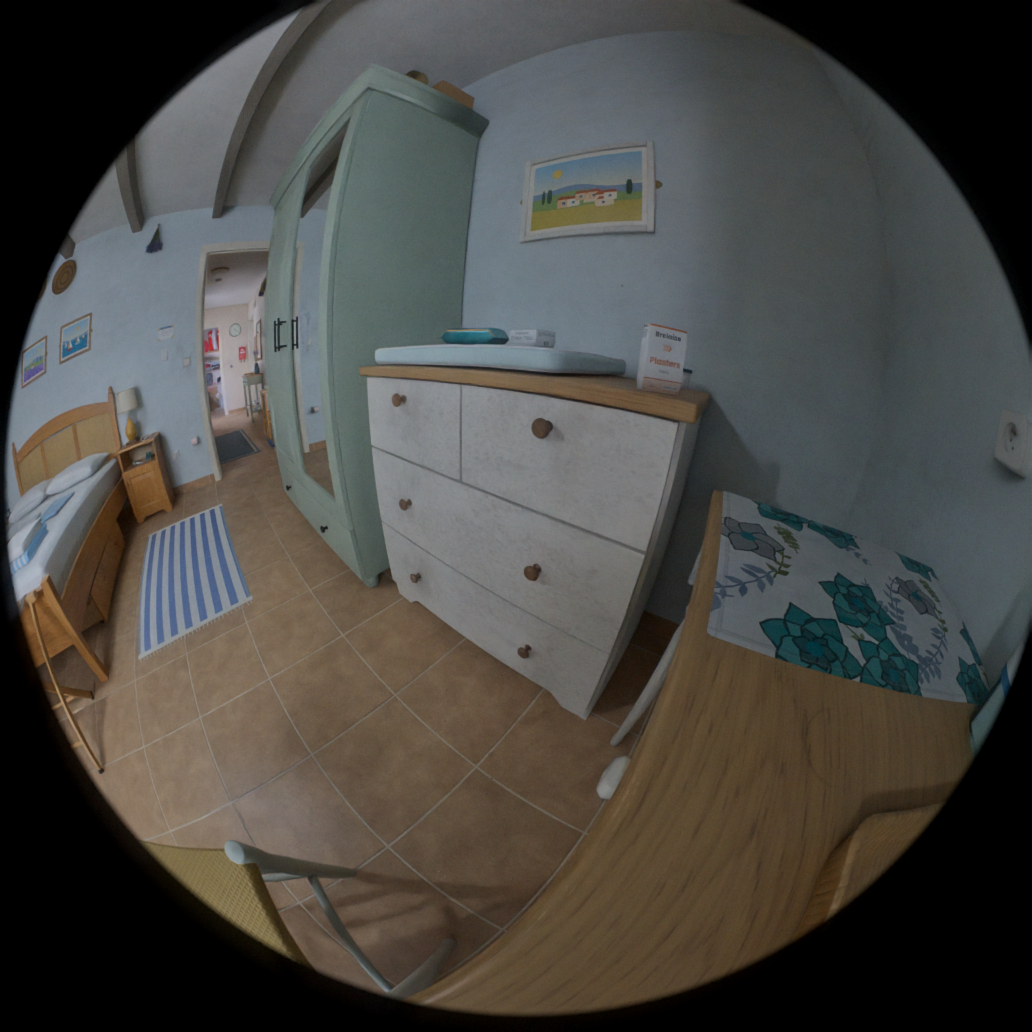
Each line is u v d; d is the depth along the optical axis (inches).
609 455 18.51
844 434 21.20
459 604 34.19
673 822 2.75
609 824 2.94
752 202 18.34
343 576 47.77
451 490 28.42
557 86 20.92
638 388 18.15
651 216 25.08
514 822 18.05
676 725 4.60
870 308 14.84
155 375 45.28
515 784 21.97
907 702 2.50
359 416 36.60
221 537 49.49
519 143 29.01
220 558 43.53
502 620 30.20
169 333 45.04
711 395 29.49
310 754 20.00
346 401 34.36
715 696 5.08
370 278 30.71
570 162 26.91
